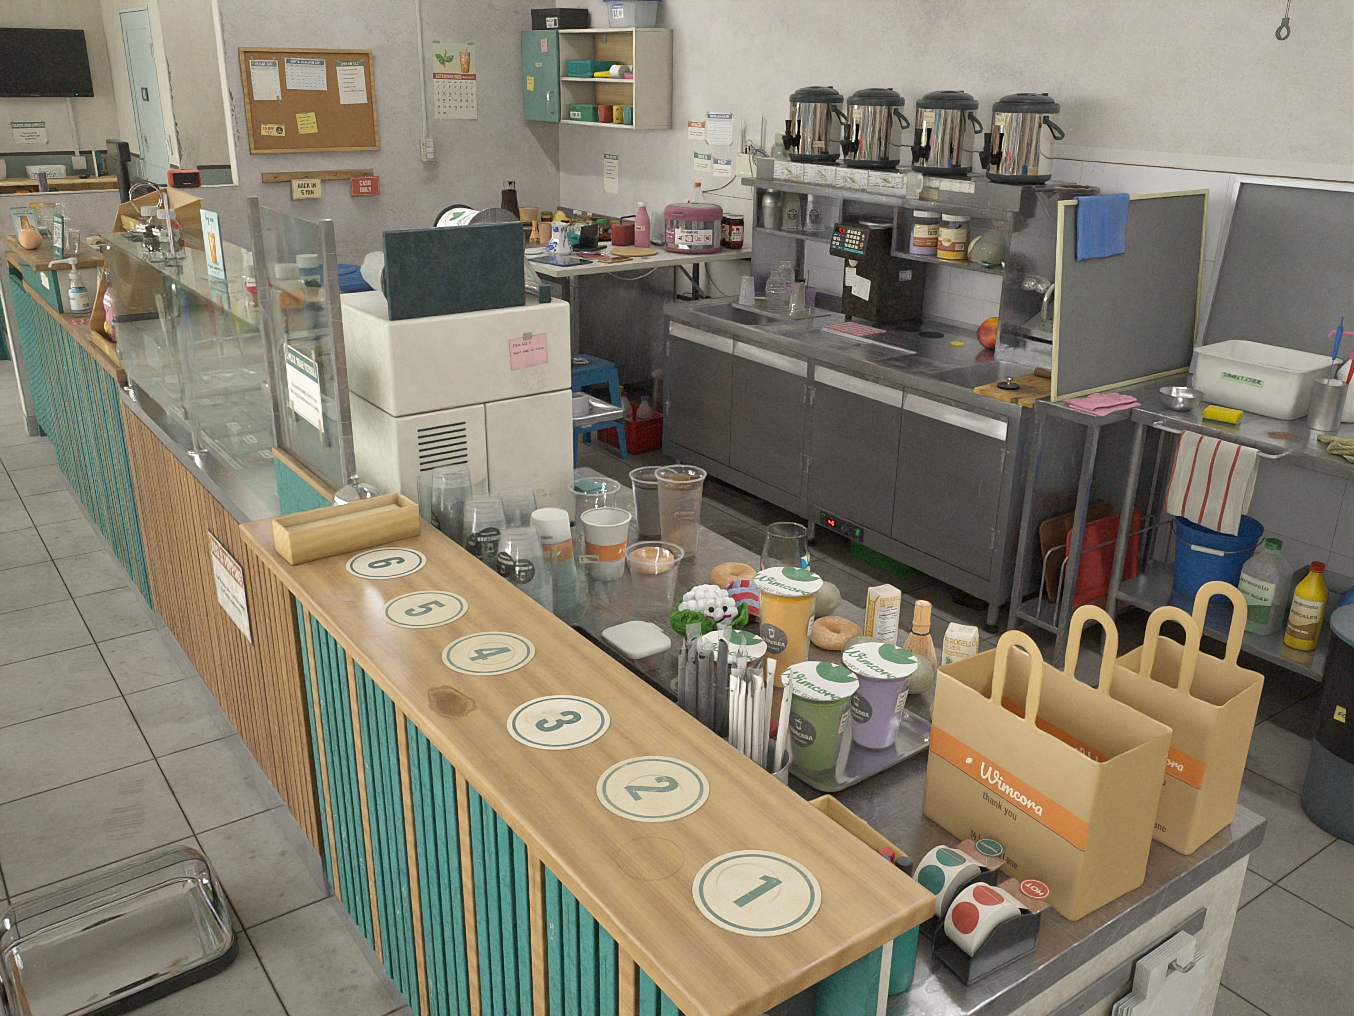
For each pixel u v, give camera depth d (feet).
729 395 15.394
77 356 12.950
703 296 19.333
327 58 19.591
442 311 6.389
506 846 5.285
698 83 18.764
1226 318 12.132
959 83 14.549
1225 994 7.708
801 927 3.171
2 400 20.617
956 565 12.653
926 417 12.578
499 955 5.652
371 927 7.535
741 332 14.917
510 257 6.533
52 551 14.350
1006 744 4.170
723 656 4.575
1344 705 8.993
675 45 19.054
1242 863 4.616
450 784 5.734
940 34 14.638
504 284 6.562
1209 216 12.258
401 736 6.216
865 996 3.272
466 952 6.105
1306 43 11.132
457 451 6.658
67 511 15.620
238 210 19.529
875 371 13.074
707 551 7.122
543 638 4.746
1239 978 7.845
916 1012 3.662
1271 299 11.740
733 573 6.697
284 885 8.598
